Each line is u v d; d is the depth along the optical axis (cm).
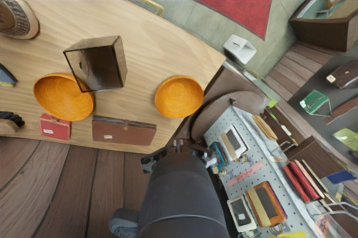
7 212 23.6
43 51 20.0
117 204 35.6
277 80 137.1
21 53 19.5
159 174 12.4
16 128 26.5
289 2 92.3
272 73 143.6
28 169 28.8
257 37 112.0
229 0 84.9
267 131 41.5
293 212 27.1
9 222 23.0
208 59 30.4
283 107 127.4
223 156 46.3
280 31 110.4
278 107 132.3
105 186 37.4
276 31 109.9
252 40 113.8
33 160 30.6
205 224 6.9
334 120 86.5
